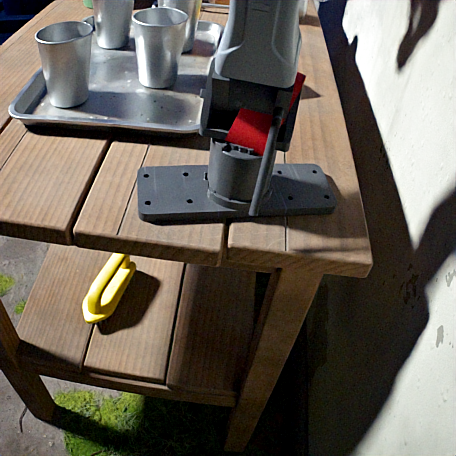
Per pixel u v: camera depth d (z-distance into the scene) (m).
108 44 0.648
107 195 0.434
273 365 0.652
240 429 0.864
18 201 0.412
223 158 0.396
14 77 0.581
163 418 1.023
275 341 0.602
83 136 0.496
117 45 0.654
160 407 1.042
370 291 0.659
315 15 0.898
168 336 0.824
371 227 0.695
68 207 0.416
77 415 0.991
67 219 0.405
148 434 0.989
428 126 0.516
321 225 0.443
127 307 0.855
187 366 0.786
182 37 0.543
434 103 0.501
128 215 0.419
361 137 0.806
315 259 0.417
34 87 0.539
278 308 0.546
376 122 0.725
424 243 0.497
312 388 0.910
